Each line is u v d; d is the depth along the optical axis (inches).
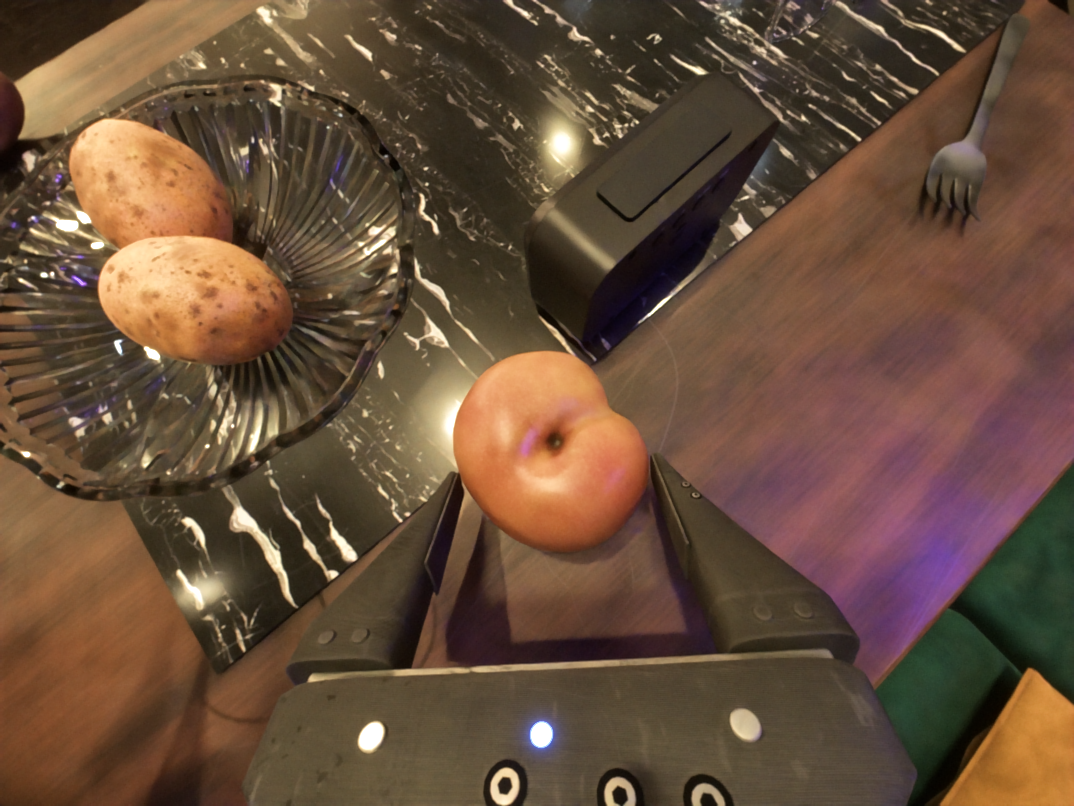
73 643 8.35
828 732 2.97
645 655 7.97
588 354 9.34
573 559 8.44
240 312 7.47
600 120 10.90
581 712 3.31
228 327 7.47
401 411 9.17
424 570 5.26
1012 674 17.41
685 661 3.85
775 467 8.74
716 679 3.38
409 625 4.63
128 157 7.60
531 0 12.05
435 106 11.20
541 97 11.15
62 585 8.63
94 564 8.72
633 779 2.87
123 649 8.29
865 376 9.14
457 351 9.47
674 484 5.93
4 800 7.69
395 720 3.44
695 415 9.06
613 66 11.34
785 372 9.23
